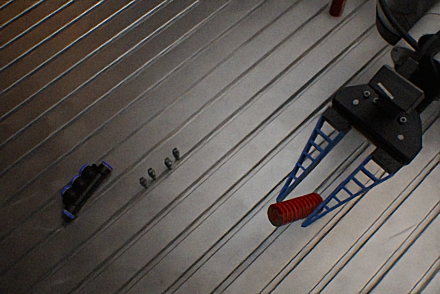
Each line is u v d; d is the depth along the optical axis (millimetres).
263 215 590
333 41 717
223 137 648
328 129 644
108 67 723
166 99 684
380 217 591
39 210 623
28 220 619
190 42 733
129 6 787
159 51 728
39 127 674
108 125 682
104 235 590
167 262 569
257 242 574
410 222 574
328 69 706
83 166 617
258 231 580
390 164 412
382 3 434
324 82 681
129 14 770
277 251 567
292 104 667
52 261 578
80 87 707
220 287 562
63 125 673
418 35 405
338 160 620
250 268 559
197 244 577
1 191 629
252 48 720
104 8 780
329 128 644
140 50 732
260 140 642
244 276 555
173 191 613
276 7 758
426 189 593
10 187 631
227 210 596
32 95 704
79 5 787
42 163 645
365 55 700
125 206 612
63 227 611
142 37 744
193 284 554
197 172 624
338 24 735
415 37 407
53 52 741
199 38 736
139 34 748
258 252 580
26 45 751
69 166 641
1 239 603
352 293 538
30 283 567
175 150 601
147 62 720
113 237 588
